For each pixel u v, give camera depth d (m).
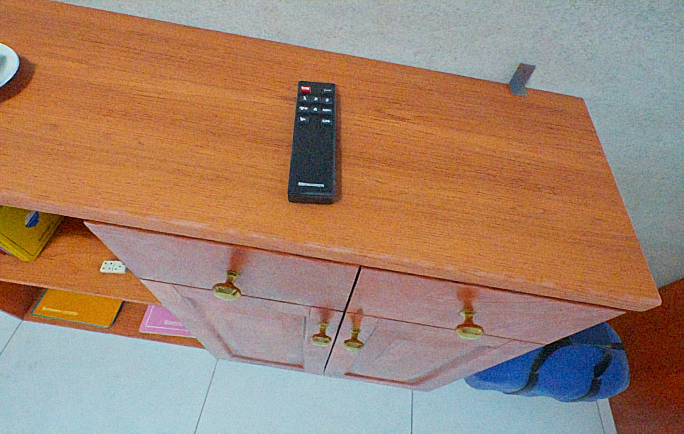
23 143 0.383
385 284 0.413
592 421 1.089
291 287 0.459
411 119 0.478
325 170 0.384
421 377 0.880
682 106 0.550
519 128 0.494
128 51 0.487
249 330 0.679
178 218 0.356
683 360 0.920
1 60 0.433
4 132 0.388
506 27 0.486
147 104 0.436
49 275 0.707
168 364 1.040
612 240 0.404
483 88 0.535
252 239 0.361
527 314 0.434
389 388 1.074
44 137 0.391
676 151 0.622
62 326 0.984
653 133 0.598
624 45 0.486
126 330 0.987
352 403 1.040
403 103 0.494
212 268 0.440
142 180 0.375
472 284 0.391
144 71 0.468
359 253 0.360
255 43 0.530
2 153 0.373
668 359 0.960
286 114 0.455
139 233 0.383
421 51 0.530
